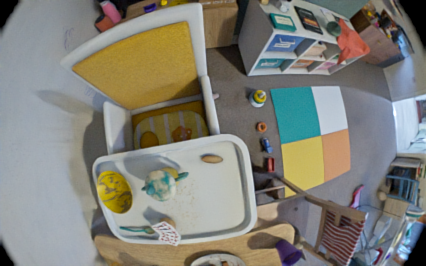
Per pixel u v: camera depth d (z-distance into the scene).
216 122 0.429
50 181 0.318
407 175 0.668
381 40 0.484
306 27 0.543
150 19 0.219
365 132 1.162
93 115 0.673
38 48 0.221
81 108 0.571
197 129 0.585
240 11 0.772
